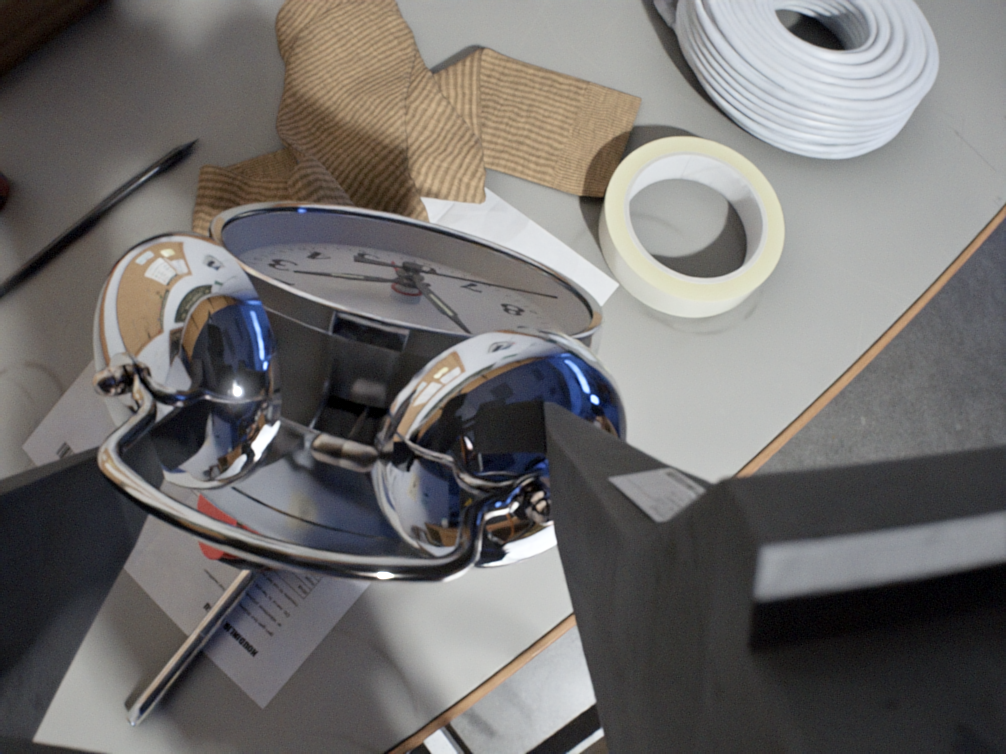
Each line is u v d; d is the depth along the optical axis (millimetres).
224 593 306
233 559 255
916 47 333
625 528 54
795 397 338
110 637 308
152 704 292
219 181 354
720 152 347
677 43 397
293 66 386
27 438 335
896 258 358
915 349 1278
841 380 340
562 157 370
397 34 391
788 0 381
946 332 1288
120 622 311
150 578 316
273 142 380
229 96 390
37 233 368
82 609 90
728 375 341
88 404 340
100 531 95
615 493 63
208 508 250
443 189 354
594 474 69
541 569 318
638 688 53
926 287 354
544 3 406
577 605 82
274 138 381
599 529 63
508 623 311
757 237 343
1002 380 1259
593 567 68
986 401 1248
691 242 361
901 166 375
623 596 55
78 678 302
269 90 390
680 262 358
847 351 344
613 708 65
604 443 80
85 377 344
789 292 353
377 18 394
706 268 357
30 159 383
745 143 378
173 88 393
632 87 388
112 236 366
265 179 364
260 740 296
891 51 331
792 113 335
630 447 77
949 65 398
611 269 354
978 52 403
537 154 371
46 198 375
